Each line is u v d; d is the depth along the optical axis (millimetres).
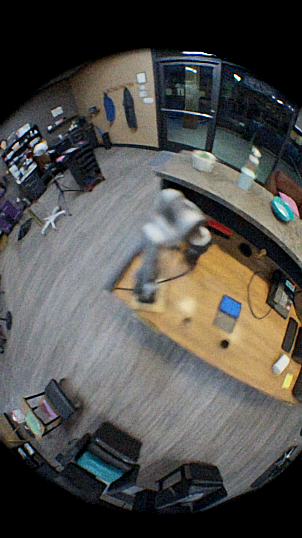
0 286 1623
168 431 966
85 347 1281
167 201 258
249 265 648
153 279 427
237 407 983
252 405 957
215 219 741
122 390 1139
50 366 1205
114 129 2103
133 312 1372
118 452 620
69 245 1679
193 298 618
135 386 1151
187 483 401
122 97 1189
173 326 588
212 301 608
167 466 756
